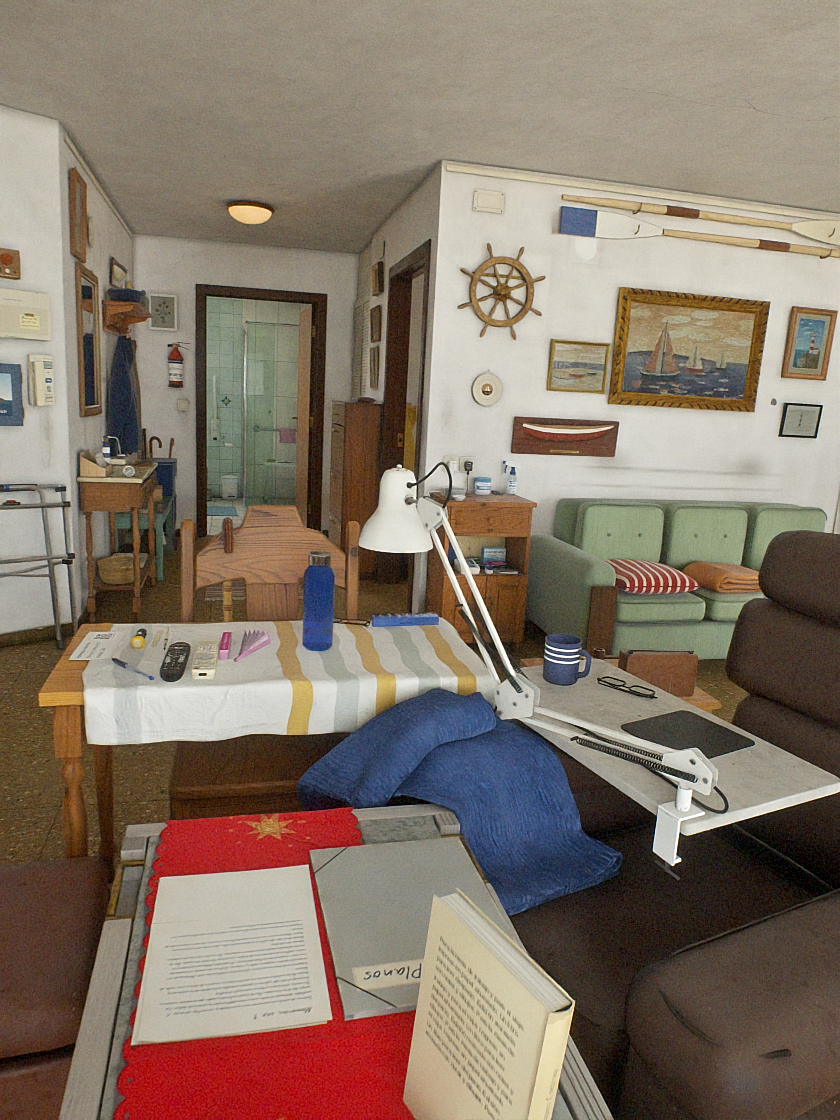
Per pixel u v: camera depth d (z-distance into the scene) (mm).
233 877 1107
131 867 1172
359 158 3827
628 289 4080
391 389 5110
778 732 1539
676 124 3124
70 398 3796
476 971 665
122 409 4833
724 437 4469
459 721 1424
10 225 3406
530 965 645
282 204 4872
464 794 1380
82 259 3943
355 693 1623
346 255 6471
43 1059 1119
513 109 3067
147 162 4072
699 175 3788
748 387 4409
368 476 5313
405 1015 879
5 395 3462
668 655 1988
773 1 2133
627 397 4244
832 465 4682
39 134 3418
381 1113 755
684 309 4221
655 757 1348
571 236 4008
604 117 3096
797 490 4662
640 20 2291
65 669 1607
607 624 3531
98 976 912
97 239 4512
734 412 4449
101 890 1403
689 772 1145
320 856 1161
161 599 4697
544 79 2761
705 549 4138
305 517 7089
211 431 8902
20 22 2499
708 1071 818
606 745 1275
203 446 6528
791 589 1556
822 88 2685
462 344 4000
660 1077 870
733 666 1678
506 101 2988
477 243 3906
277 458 9150
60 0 2341
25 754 2679
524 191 3903
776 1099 804
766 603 1644
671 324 4224
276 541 2020
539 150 3555
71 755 1538
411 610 4411
